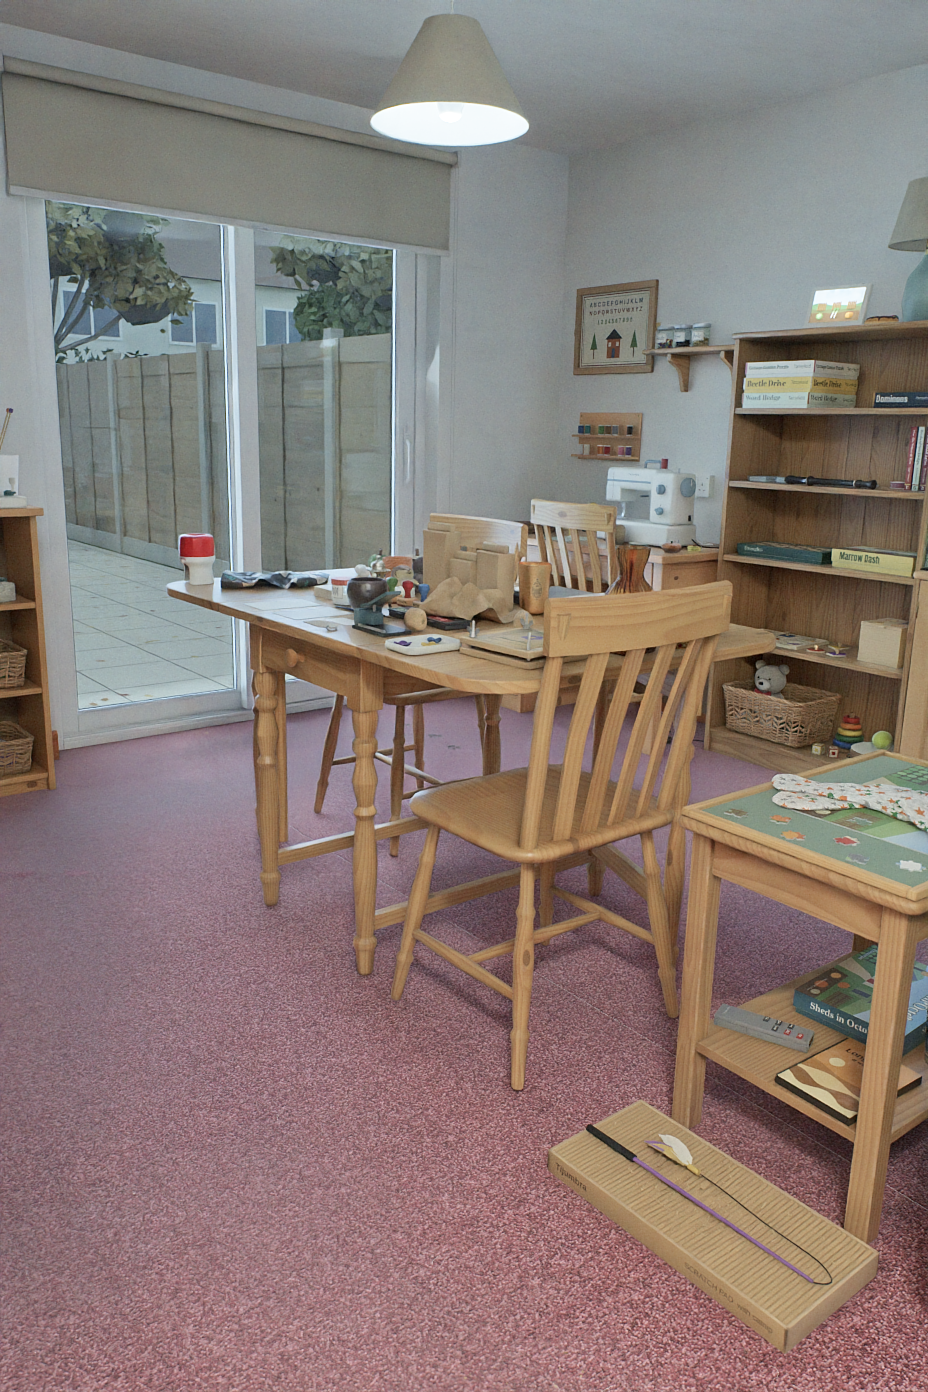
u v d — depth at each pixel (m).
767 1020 1.827
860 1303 1.478
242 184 3.752
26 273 3.483
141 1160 1.731
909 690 3.263
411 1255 1.545
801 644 3.763
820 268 3.764
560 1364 1.371
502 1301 1.468
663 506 4.005
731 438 3.769
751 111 3.899
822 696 3.946
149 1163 1.724
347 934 2.517
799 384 3.538
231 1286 1.482
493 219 4.453
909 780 1.912
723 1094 1.939
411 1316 1.439
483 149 4.355
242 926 2.544
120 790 3.461
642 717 1.902
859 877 1.491
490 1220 1.617
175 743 3.981
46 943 2.440
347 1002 2.220
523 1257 1.546
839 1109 1.603
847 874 1.506
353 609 2.435
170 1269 1.510
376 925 2.323
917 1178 1.731
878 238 3.583
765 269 3.938
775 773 3.790
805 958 2.452
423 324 4.451
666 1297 1.481
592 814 1.942
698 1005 1.783
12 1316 1.425
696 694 1.999
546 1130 1.828
